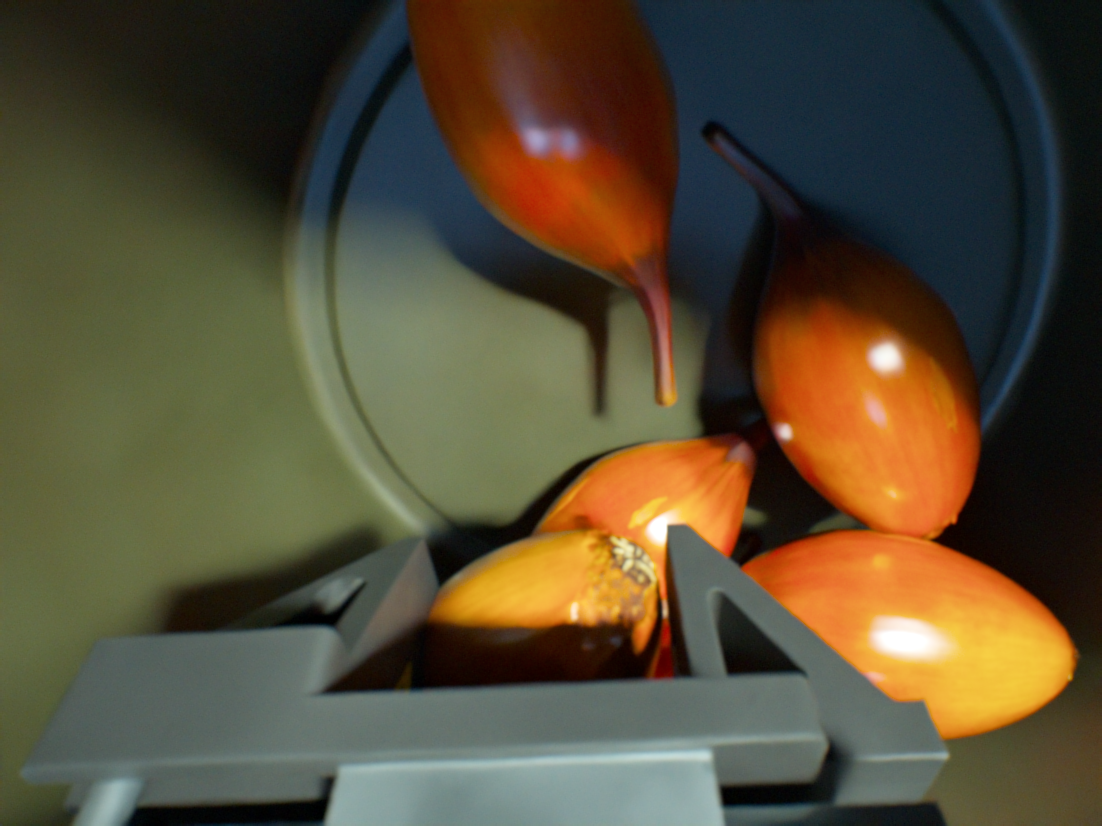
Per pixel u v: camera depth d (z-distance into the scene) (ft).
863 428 0.486
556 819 0.220
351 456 0.689
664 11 0.506
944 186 0.562
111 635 0.410
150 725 0.248
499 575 0.405
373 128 0.543
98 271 0.382
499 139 0.408
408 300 0.607
